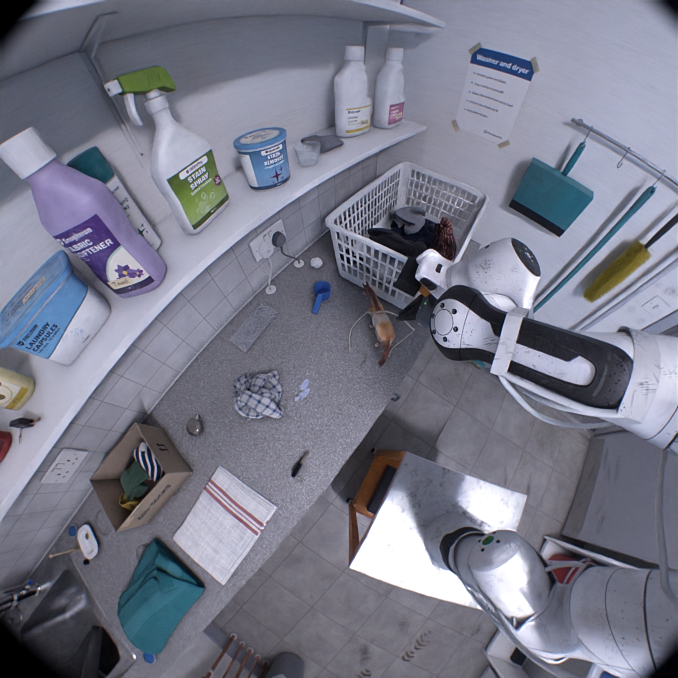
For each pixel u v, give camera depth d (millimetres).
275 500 557
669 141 281
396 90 533
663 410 106
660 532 101
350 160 516
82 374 255
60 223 169
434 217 1019
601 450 1188
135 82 161
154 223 413
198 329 702
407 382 1643
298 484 581
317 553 1118
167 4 112
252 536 497
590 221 607
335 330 801
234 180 481
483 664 687
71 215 169
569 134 465
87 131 204
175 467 514
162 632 303
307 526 1200
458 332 272
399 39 512
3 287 193
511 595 187
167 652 292
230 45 279
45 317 199
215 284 673
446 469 602
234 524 510
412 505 558
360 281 847
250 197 439
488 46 407
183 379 708
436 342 309
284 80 425
